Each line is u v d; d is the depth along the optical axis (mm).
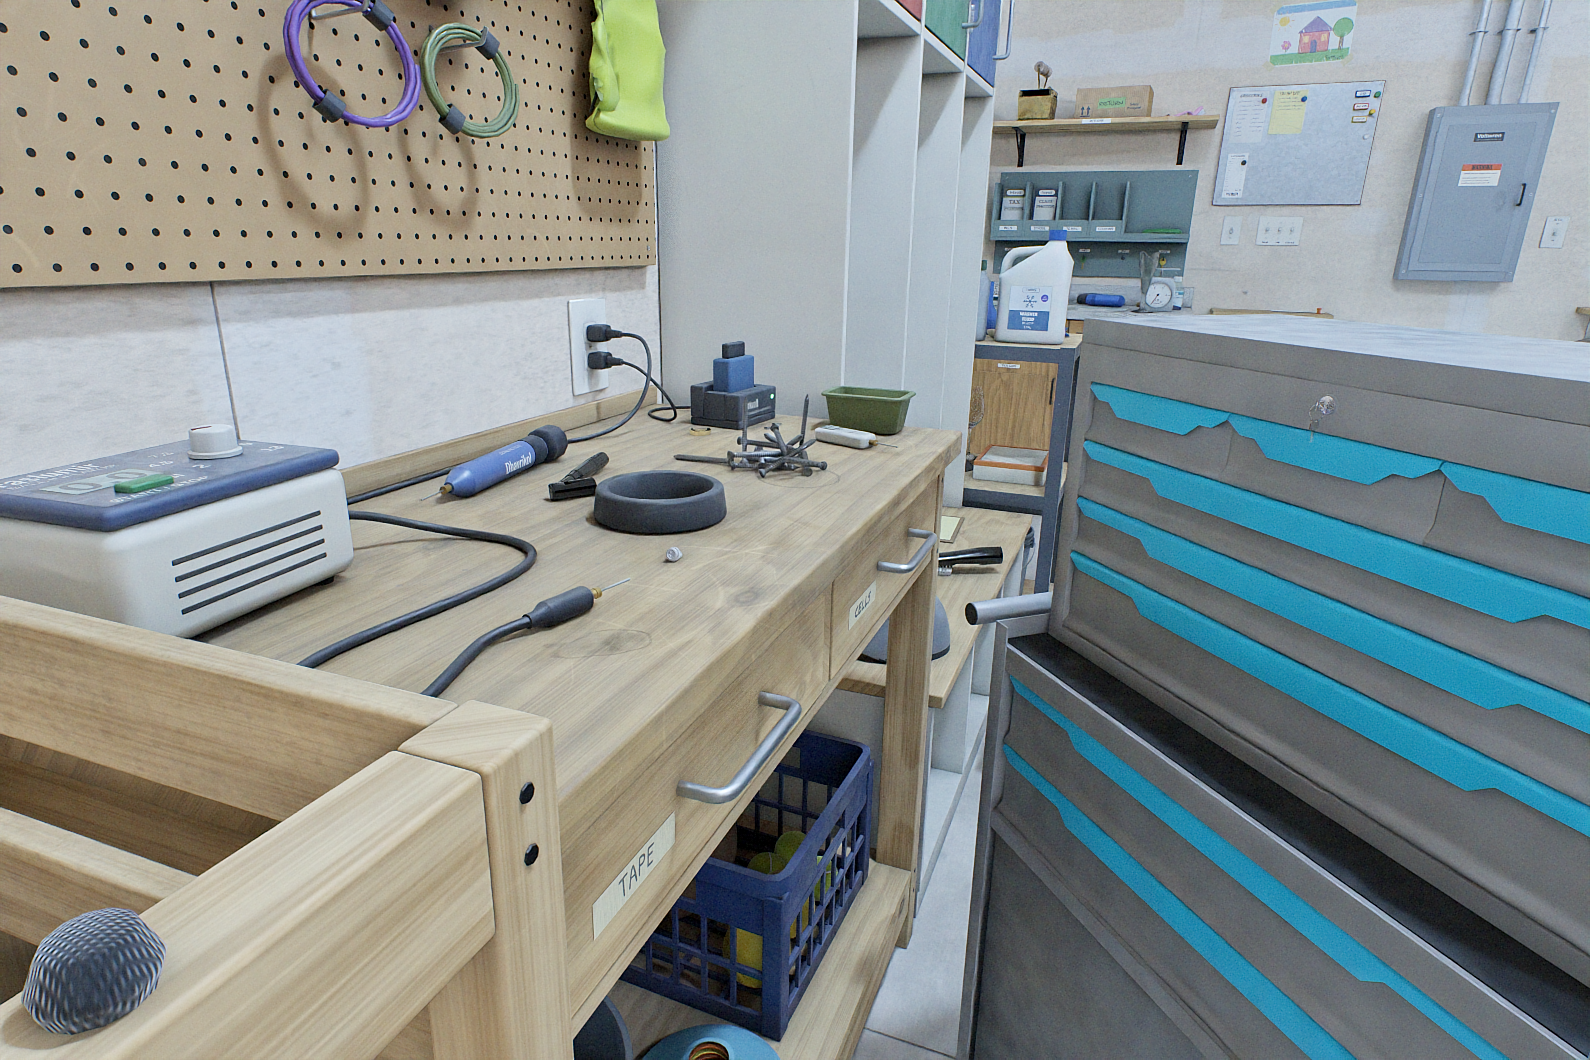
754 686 738
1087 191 4032
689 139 1400
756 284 1424
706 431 1270
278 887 240
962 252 2370
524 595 700
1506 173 3424
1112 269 4080
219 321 804
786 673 807
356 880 248
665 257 1468
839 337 1398
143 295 741
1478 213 3485
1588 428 544
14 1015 201
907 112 1629
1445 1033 606
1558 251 3512
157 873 433
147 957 205
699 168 1406
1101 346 934
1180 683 880
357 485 951
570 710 532
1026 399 3877
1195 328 847
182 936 224
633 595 704
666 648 614
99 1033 197
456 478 933
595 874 535
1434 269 3582
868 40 1620
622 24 1183
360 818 269
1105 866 921
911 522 1195
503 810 306
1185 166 3881
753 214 1395
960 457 2521
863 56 1631
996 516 2492
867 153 1674
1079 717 919
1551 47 3363
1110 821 905
